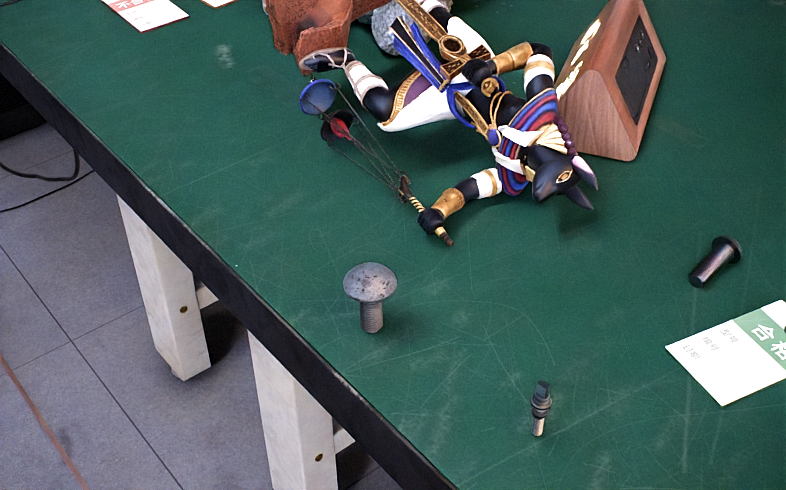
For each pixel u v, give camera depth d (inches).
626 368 21.24
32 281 70.61
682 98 30.03
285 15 27.74
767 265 23.84
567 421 20.11
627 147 27.04
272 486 56.24
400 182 25.09
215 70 31.84
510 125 24.41
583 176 23.52
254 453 58.13
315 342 22.02
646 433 19.82
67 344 65.52
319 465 49.69
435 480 19.27
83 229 75.32
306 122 29.28
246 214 25.77
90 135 29.05
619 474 19.04
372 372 21.27
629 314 22.57
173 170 27.41
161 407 61.06
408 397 20.69
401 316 22.64
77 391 62.19
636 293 23.13
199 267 25.85
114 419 60.33
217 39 33.53
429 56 26.18
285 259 24.31
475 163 27.46
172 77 31.52
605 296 23.07
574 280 23.53
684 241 24.62
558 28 33.78
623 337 21.99
